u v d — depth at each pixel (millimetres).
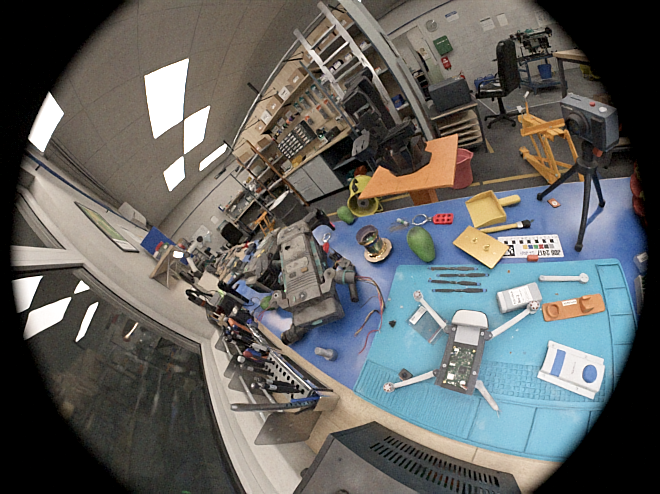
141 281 564
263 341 494
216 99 2026
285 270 455
